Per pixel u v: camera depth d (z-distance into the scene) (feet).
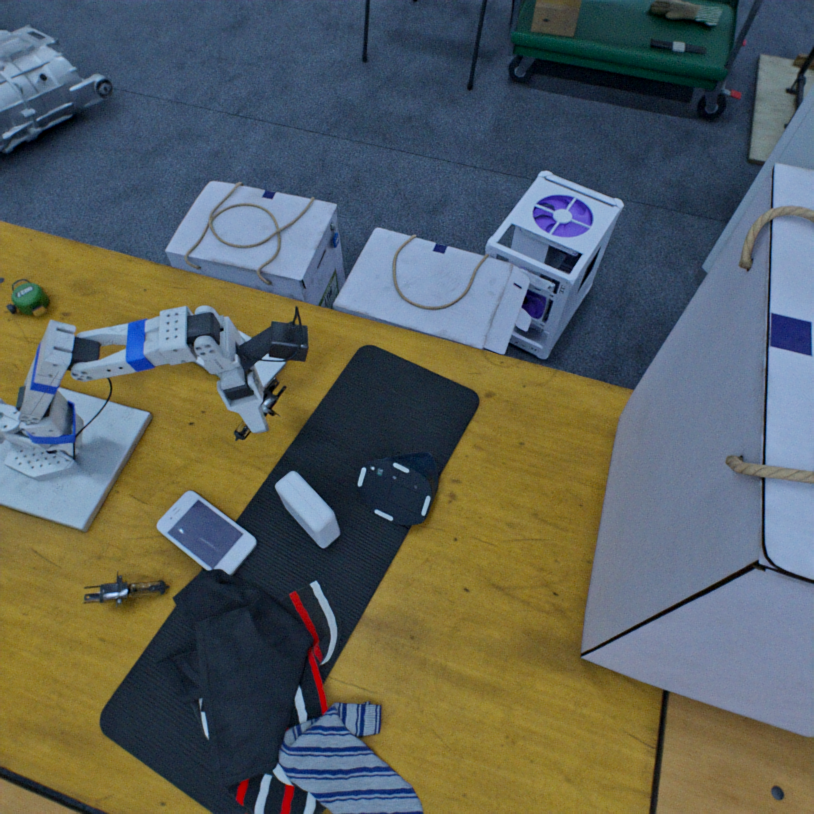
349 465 2.660
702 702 2.200
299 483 2.333
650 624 1.594
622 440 2.541
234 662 2.172
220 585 2.321
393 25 8.649
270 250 4.639
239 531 2.480
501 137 7.412
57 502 2.543
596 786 2.072
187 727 2.156
